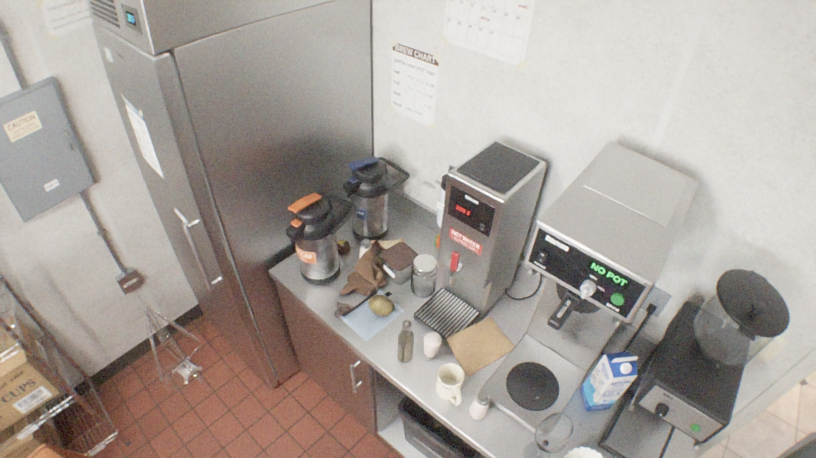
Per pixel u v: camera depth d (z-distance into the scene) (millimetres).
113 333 2085
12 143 1291
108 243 1841
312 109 1527
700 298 1174
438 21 1362
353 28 1488
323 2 1336
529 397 1277
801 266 908
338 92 1585
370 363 1426
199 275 1930
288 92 1409
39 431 1535
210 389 2186
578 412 1267
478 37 1291
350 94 1639
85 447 1835
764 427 1972
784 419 1995
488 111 1410
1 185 1356
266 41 1249
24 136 1319
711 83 897
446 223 1336
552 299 1296
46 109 1348
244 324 1773
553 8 1086
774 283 982
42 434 1545
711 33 843
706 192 1029
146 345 2301
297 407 2148
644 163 1003
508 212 1197
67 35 1334
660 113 1026
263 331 1894
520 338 1483
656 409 928
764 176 897
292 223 1448
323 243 1516
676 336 1015
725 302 824
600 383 1192
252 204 1515
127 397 2090
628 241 797
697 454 1422
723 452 1893
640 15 940
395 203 1977
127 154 1765
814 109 750
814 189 817
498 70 1305
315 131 1590
